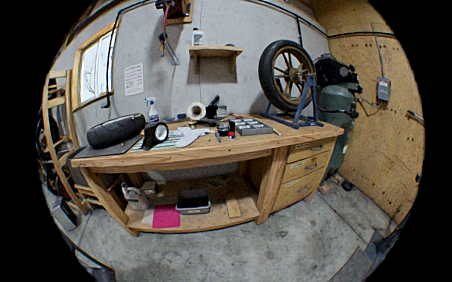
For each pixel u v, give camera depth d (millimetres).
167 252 560
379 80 429
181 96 909
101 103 655
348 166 1150
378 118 615
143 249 506
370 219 415
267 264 506
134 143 449
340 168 1300
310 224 759
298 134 546
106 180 609
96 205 669
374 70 472
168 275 363
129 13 366
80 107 523
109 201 451
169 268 426
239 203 909
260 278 400
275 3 684
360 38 427
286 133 560
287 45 601
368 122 787
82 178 459
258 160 973
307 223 780
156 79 791
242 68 951
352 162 1081
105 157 314
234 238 759
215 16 685
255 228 842
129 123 483
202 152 422
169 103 901
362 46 475
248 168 1228
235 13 704
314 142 629
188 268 468
